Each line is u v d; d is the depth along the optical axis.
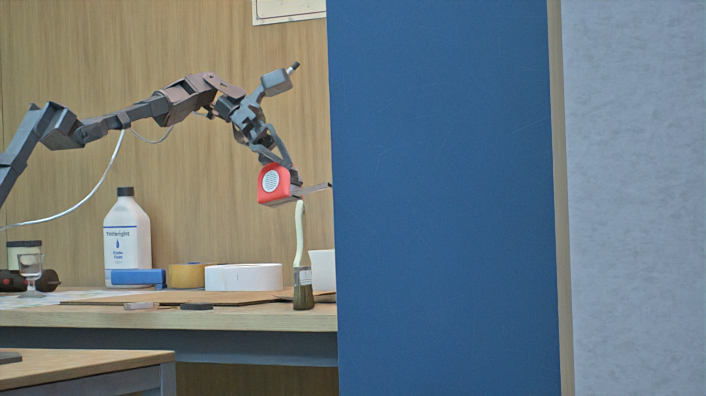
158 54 3.844
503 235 1.455
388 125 1.521
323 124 3.583
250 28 3.691
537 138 1.435
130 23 3.891
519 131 1.445
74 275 4.006
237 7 3.711
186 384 3.814
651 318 1.268
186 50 3.796
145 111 2.804
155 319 2.923
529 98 1.439
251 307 2.939
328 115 3.576
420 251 1.504
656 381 1.267
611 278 1.287
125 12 3.899
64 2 4.010
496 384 1.462
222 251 3.747
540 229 1.435
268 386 3.680
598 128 1.291
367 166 1.535
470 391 1.477
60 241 4.031
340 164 1.552
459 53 1.477
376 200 1.530
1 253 4.146
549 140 1.428
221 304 3.000
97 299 3.245
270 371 3.676
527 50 1.439
